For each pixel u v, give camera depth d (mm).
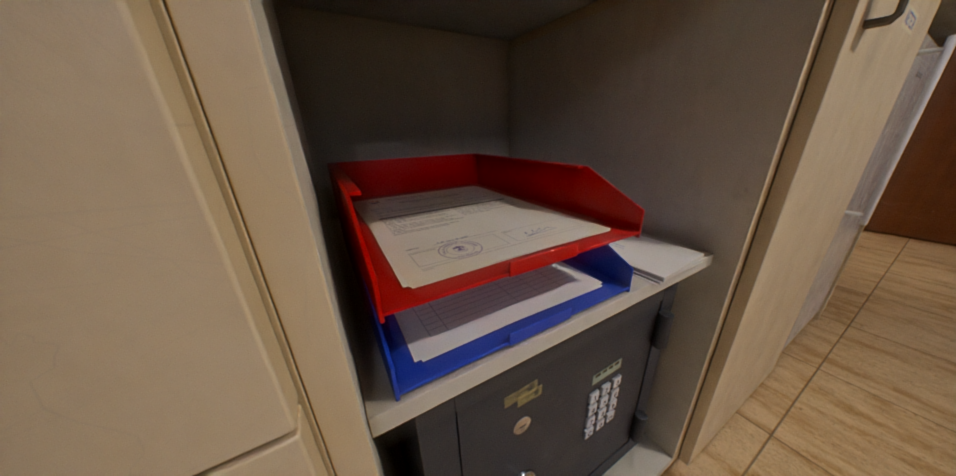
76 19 56
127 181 66
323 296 115
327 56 513
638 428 490
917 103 517
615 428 473
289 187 98
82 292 68
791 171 332
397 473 513
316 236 123
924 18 426
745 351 484
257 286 102
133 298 72
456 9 494
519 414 310
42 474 74
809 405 714
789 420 679
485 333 241
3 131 56
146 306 74
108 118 62
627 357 411
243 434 97
